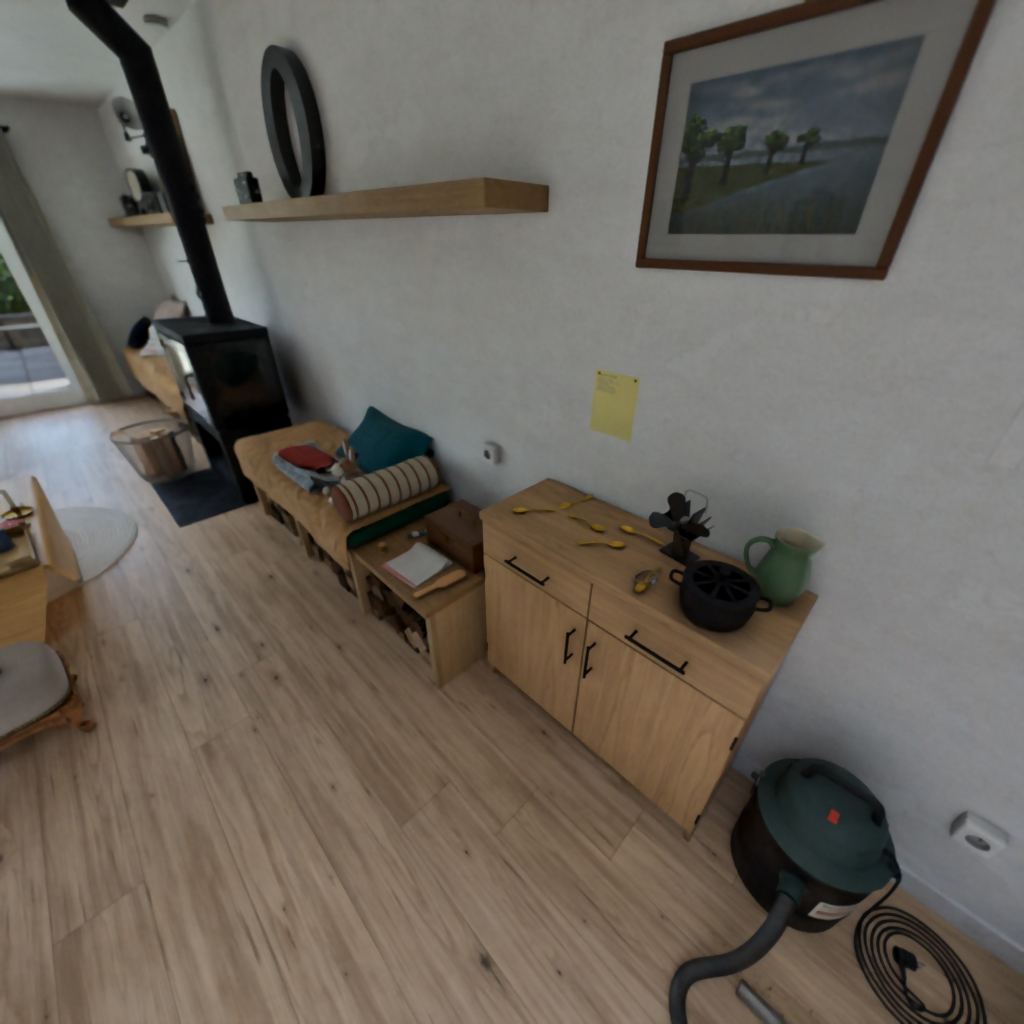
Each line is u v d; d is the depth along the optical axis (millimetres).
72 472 3330
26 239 3894
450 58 1266
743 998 1034
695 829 1333
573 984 1068
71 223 4137
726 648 940
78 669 1824
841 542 1022
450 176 1427
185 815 1369
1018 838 995
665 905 1198
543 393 1496
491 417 1734
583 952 1116
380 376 2220
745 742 1447
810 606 1052
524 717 1664
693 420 1162
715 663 975
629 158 1033
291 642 1959
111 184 4222
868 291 829
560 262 1263
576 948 1123
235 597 2199
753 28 791
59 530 2372
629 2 921
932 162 717
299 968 1086
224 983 1063
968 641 923
